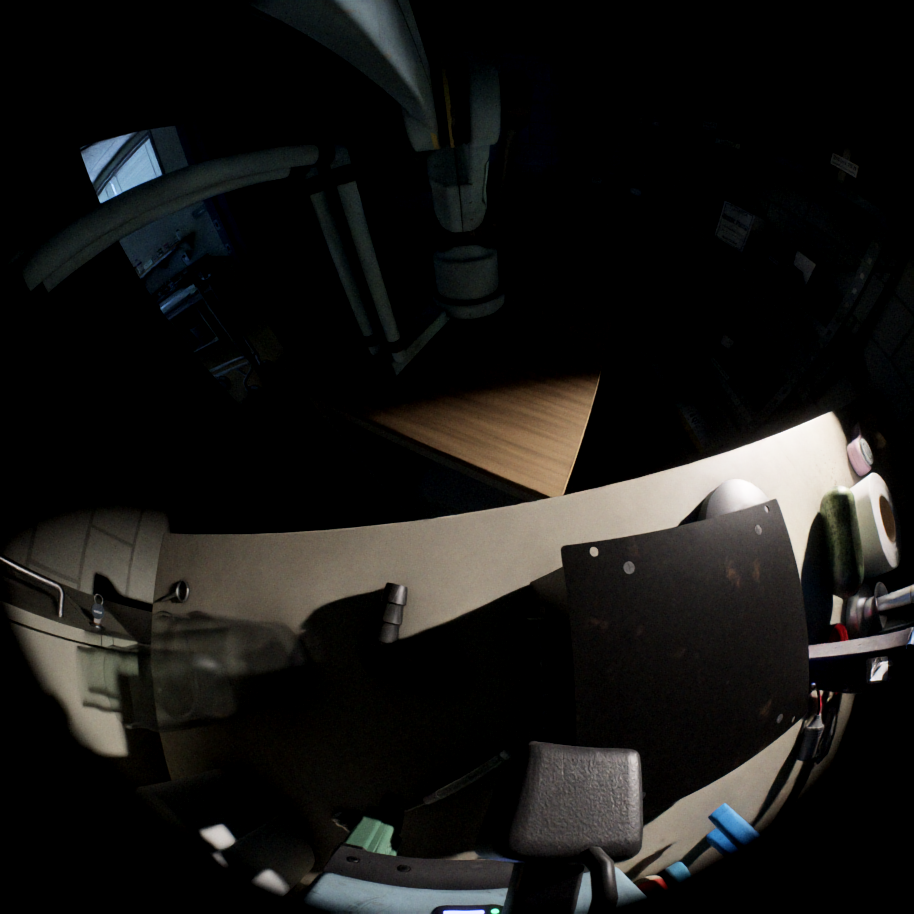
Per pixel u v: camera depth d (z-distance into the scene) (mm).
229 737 104
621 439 1264
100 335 388
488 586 199
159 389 716
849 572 85
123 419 529
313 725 132
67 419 274
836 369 430
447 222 265
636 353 1371
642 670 74
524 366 441
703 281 1063
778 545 86
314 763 108
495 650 170
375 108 1101
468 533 225
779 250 529
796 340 613
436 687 145
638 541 105
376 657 152
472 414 394
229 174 80
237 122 693
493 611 188
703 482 222
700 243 982
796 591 68
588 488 1144
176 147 735
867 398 232
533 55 760
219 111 490
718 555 93
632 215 1425
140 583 467
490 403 403
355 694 152
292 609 192
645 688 69
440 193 201
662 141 797
